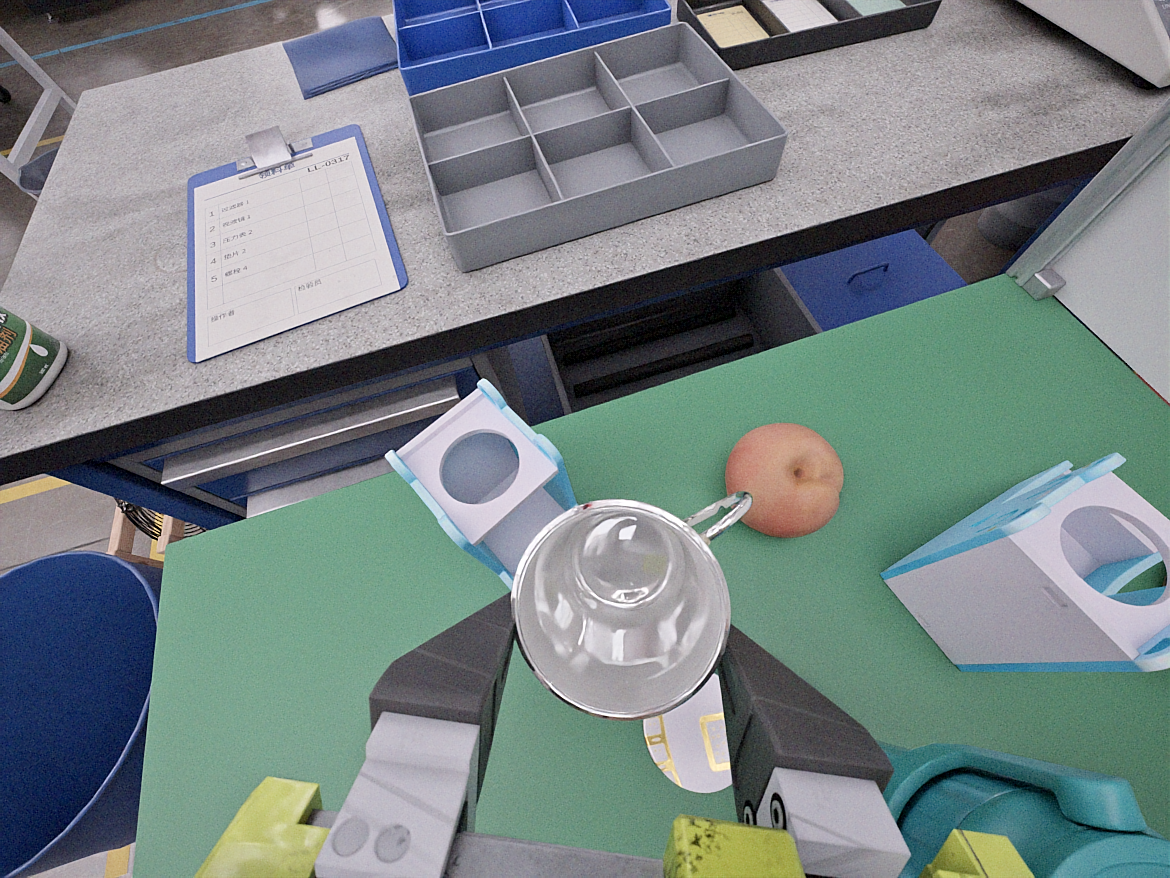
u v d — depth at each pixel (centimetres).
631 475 39.0
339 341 46.2
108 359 47.8
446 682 11.3
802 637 32.6
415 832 8.9
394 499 39.9
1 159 192.9
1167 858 10.5
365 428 56.1
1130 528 29.4
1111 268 38.6
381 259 50.4
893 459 37.7
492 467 35.9
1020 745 28.8
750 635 32.9
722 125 55.7
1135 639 20.6
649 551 20.6
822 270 119.6
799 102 57.1
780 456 30.4
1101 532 31.0
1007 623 25.2
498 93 58.6
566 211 46.2
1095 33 54.0
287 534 39.3
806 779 10.4
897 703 30.4
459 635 13.3
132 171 63.1
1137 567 28.7
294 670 34.5
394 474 41.0
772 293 116.6
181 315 49.8
